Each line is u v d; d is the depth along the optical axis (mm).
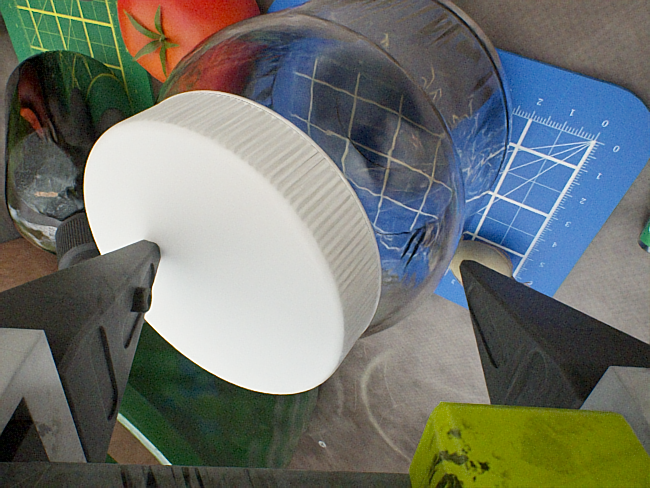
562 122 191
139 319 113
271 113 108
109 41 295
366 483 58
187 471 57
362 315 116
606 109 181
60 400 74
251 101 110
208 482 56
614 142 186
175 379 278
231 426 292
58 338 79
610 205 199
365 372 348
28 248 500
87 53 311
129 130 107
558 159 199
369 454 406
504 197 220
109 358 95
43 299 91
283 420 334
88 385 84
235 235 108
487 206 226
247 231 105
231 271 116
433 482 50
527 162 206
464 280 132
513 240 229
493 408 52
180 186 108
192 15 199
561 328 99
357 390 365
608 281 221
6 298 90
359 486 57
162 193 113
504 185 217
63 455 77
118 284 100
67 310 87
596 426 52
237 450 292
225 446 283
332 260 100
